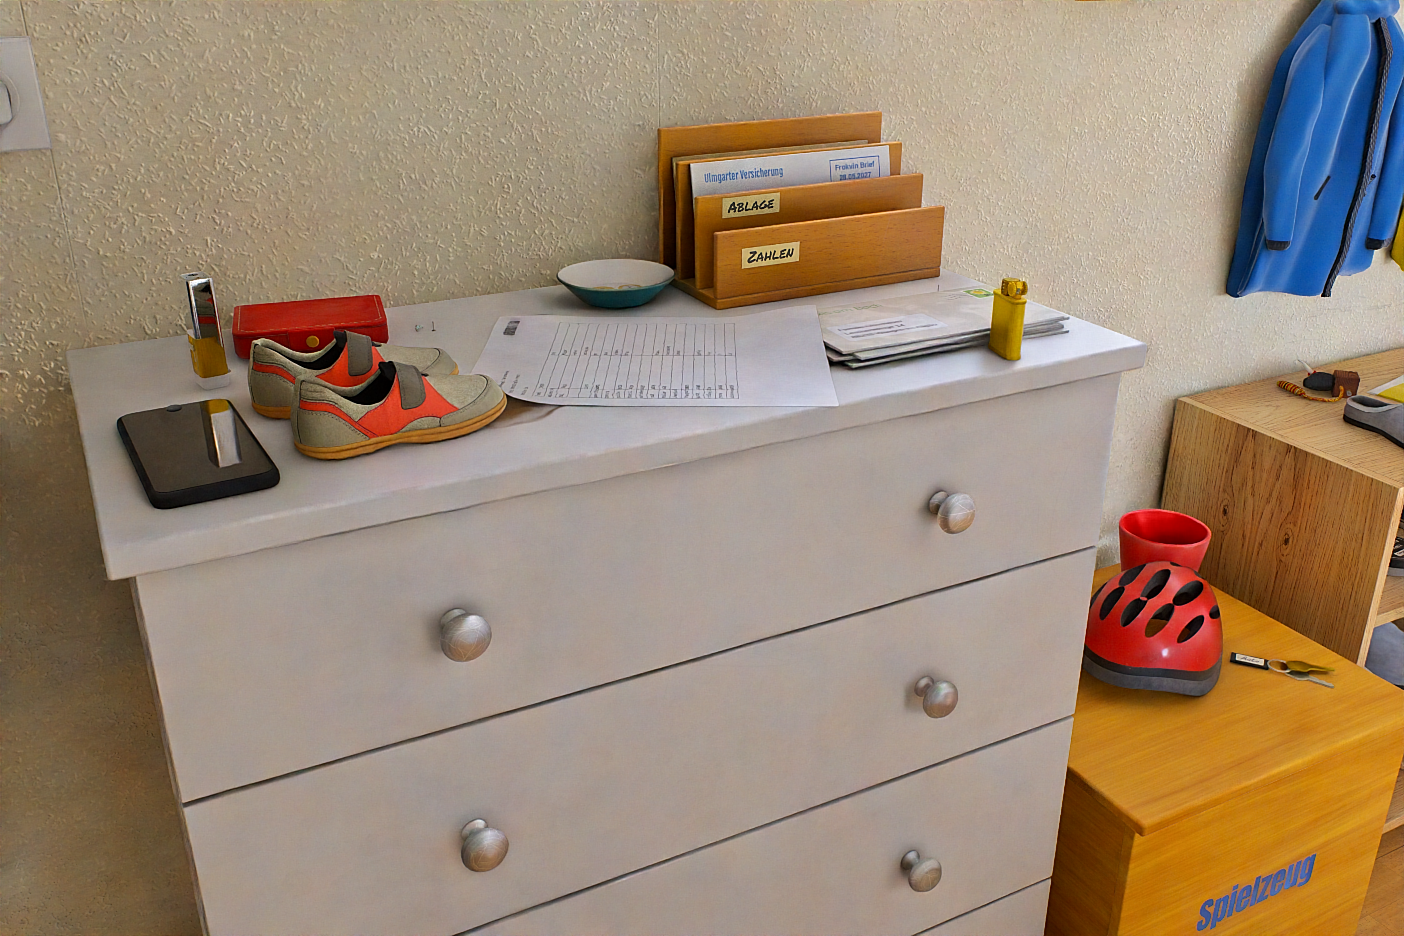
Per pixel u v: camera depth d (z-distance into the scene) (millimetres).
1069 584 1132
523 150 1170
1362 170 1587
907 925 1198
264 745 812
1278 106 1565
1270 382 1760
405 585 819
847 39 1289
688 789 1001
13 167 983
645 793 981
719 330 1080
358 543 793
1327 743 1323
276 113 1059
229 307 1096
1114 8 1437
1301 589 1580
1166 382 1705
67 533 1100
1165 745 1319
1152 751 1310
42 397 1052
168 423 853
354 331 1019
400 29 1081
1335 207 1617
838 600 1005
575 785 945
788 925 1117
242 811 821
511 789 918
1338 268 1656
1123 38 1458
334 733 833
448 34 1101
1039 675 1158
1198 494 1700
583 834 966
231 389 946
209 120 1036
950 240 1444
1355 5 1511
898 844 1149
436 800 891
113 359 1009
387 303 1161
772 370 985
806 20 1259
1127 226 1568
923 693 1081
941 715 1065
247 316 1036
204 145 1041
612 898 1005
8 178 984
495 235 1187
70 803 1189
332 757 839
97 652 1150
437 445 846
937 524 1027
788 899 1105
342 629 809
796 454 932
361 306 1062
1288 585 1597
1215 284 1682
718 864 1048
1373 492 1465
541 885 965
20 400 1044
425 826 894
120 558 714
